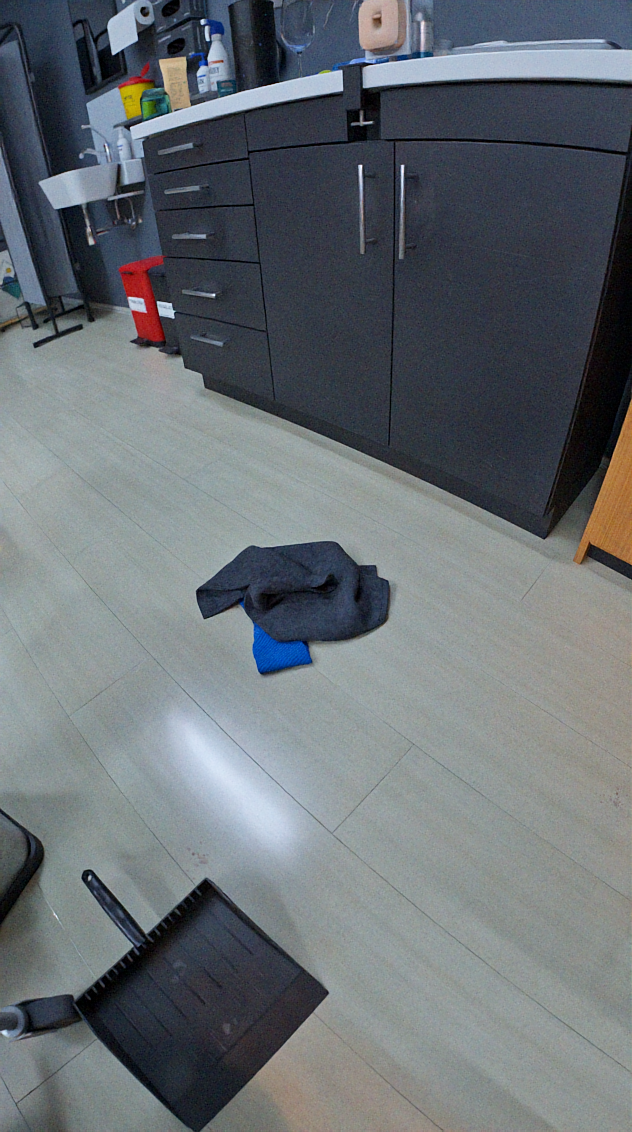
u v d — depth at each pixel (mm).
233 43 758
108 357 2129
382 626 921
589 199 556
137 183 1946
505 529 1089
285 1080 432
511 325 772
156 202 1224
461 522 1115
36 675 884
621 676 792
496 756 719
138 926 535
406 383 1018
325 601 965
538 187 596
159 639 933
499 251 705
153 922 576
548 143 544
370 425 1169
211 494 1256
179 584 1035
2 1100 396
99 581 1058
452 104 594
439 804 676
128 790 719
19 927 562
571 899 552
